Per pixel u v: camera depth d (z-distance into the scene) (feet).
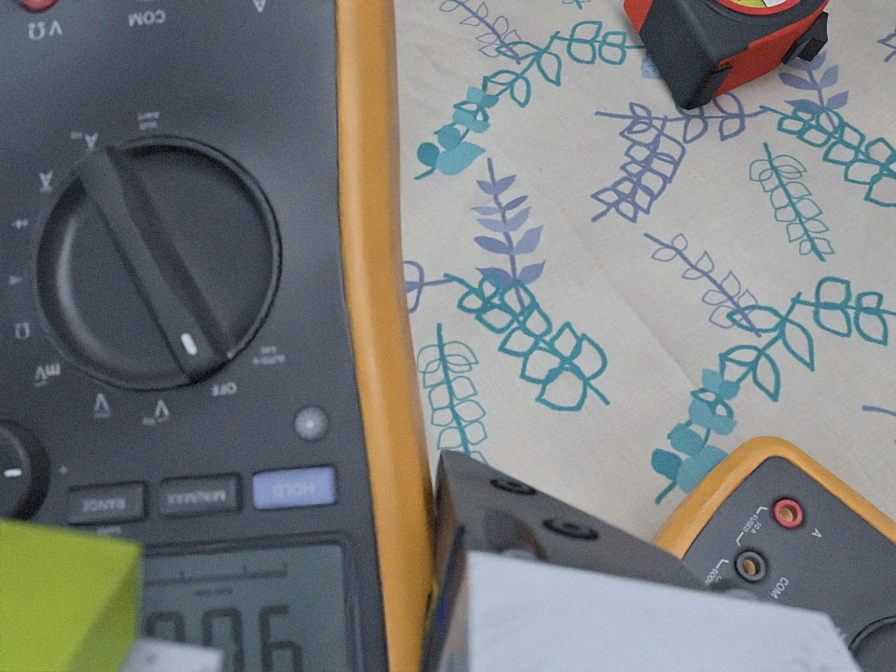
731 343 0.956
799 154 1.071
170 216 0.439
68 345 0.425
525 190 1.053
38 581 0.185
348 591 0.405
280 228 0.421
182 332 0.405
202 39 0.439
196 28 0.440
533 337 0.966
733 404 0.922
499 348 0.961
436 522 0.456
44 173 0.437
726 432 0.908
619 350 0.956
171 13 0.442
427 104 1.126
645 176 1.052
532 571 0.281
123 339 0.433
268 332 0.416
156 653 0.213
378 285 0.422
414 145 1.096
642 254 1.011
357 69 0.431
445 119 1.114
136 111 0.437
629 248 1.013
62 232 0.439
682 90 1.077
